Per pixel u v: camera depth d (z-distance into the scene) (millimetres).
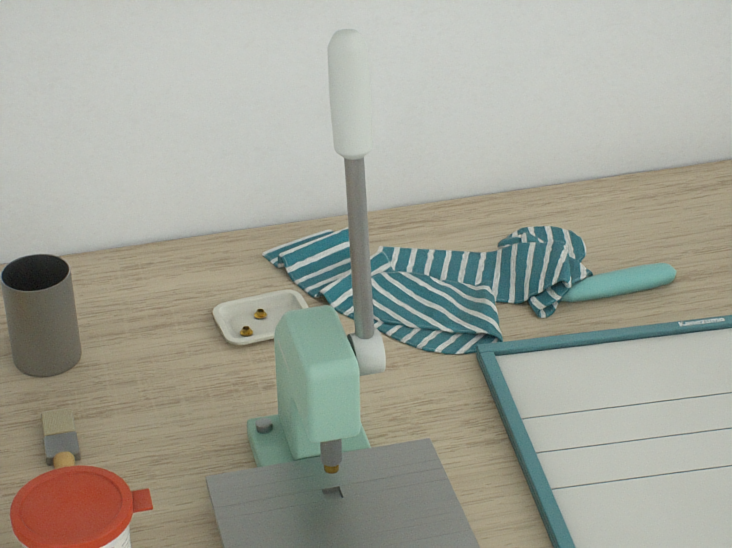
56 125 1674
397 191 1820
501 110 1797
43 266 1568
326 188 1795
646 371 1540
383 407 1516
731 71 1844
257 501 1364
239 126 1727
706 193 1833
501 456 1454
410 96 1759
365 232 1277
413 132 1784
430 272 1700
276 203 1789
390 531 1330
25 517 1261
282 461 1419
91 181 1719
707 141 1888
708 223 1779
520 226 1780
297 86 1719
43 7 1603
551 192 1840
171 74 1675
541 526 1377
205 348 1599
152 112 1693
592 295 1643
